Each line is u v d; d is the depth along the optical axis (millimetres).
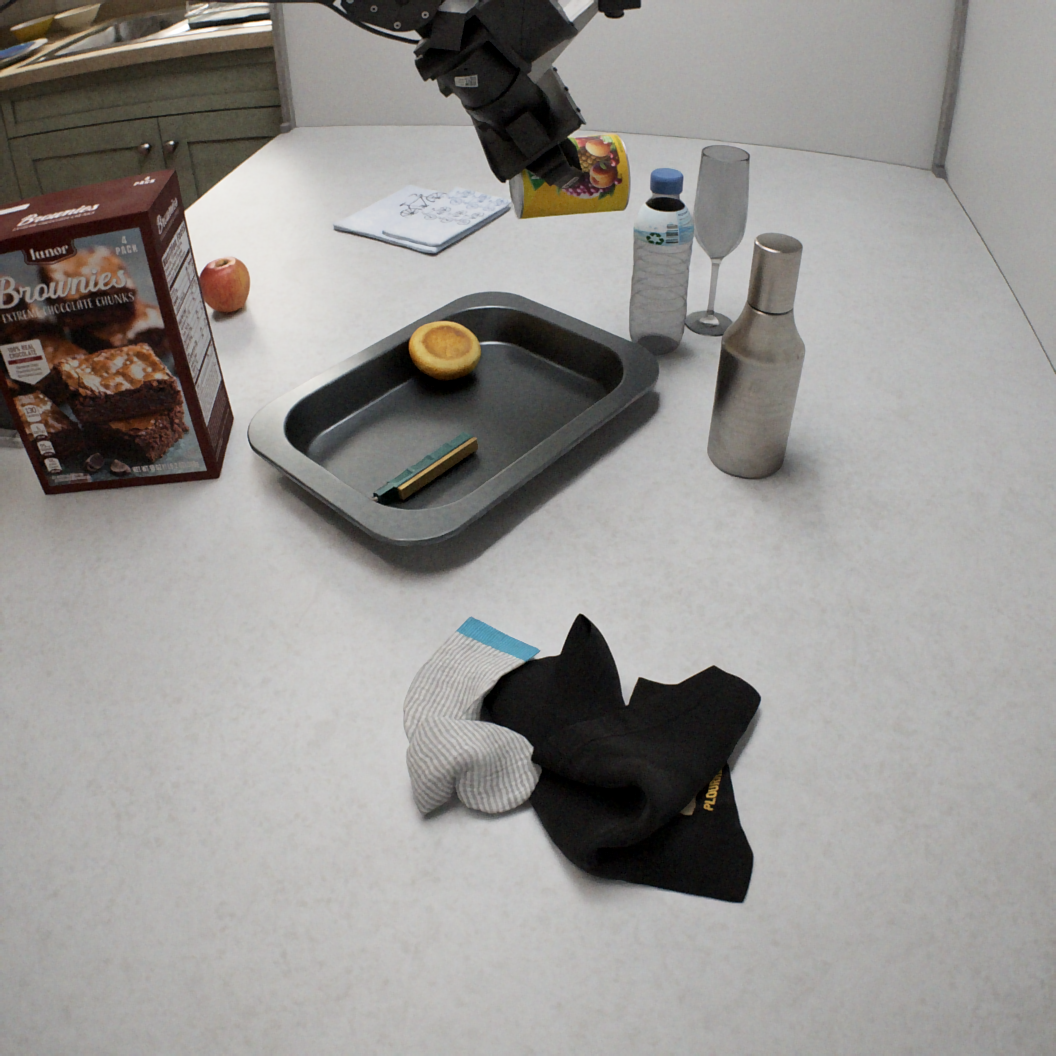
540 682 616
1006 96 1083
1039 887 473
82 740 584
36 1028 406
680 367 940
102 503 787
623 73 1474
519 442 843
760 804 548
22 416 732
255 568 722
